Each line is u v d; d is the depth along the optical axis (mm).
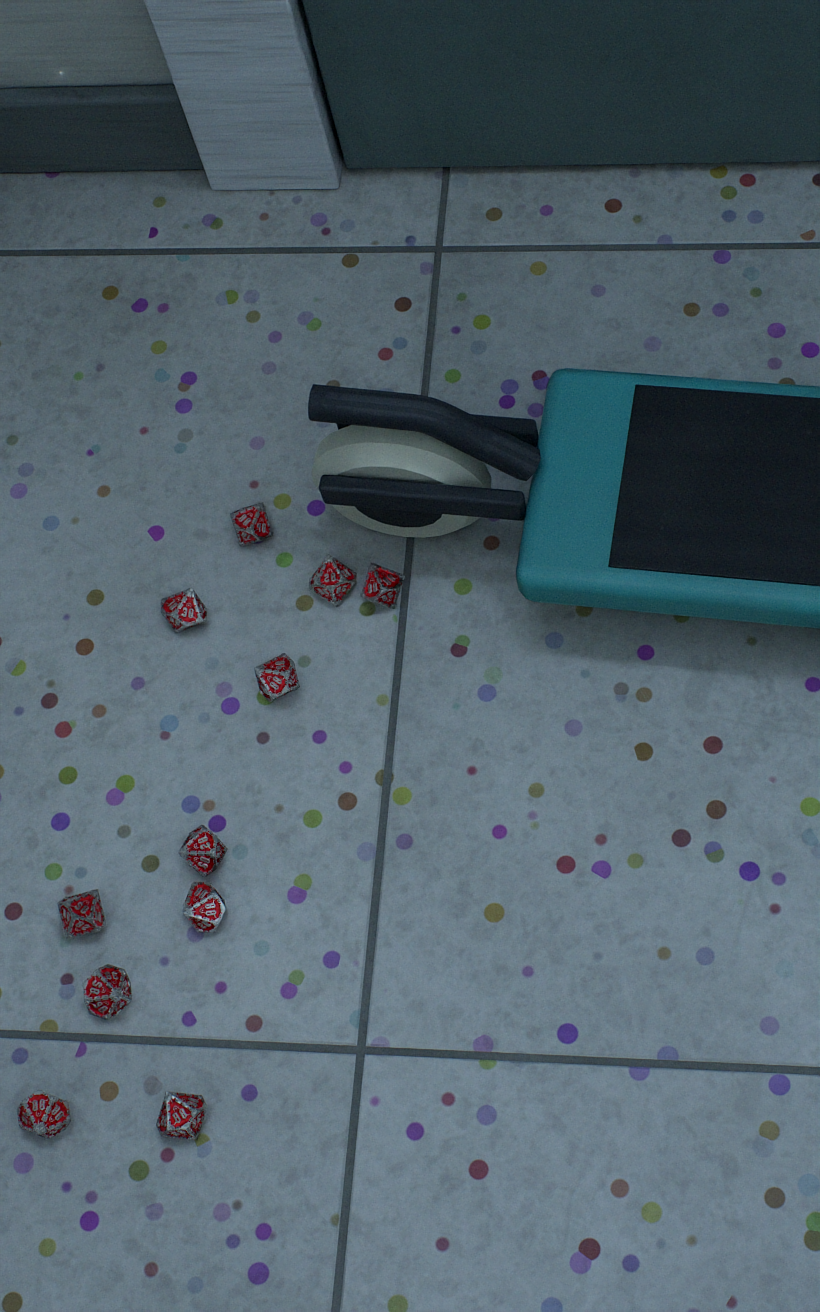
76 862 956
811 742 938
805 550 911
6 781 978
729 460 935
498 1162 874
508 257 1074
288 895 937
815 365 1024
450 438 923
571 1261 853
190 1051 911
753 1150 863
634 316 1049
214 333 1076
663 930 909
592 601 929
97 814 965
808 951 897
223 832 954
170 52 1022
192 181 1121
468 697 968
